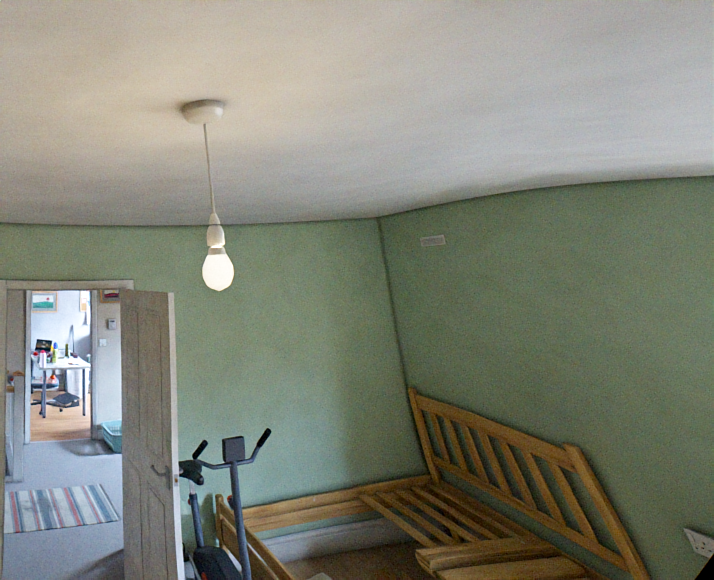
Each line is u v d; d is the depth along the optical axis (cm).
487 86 82.4
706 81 79.2
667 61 70.6
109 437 451.8
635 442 200.7
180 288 305.7
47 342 680.9
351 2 56.2
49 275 292.6
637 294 200.3
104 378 486.8
